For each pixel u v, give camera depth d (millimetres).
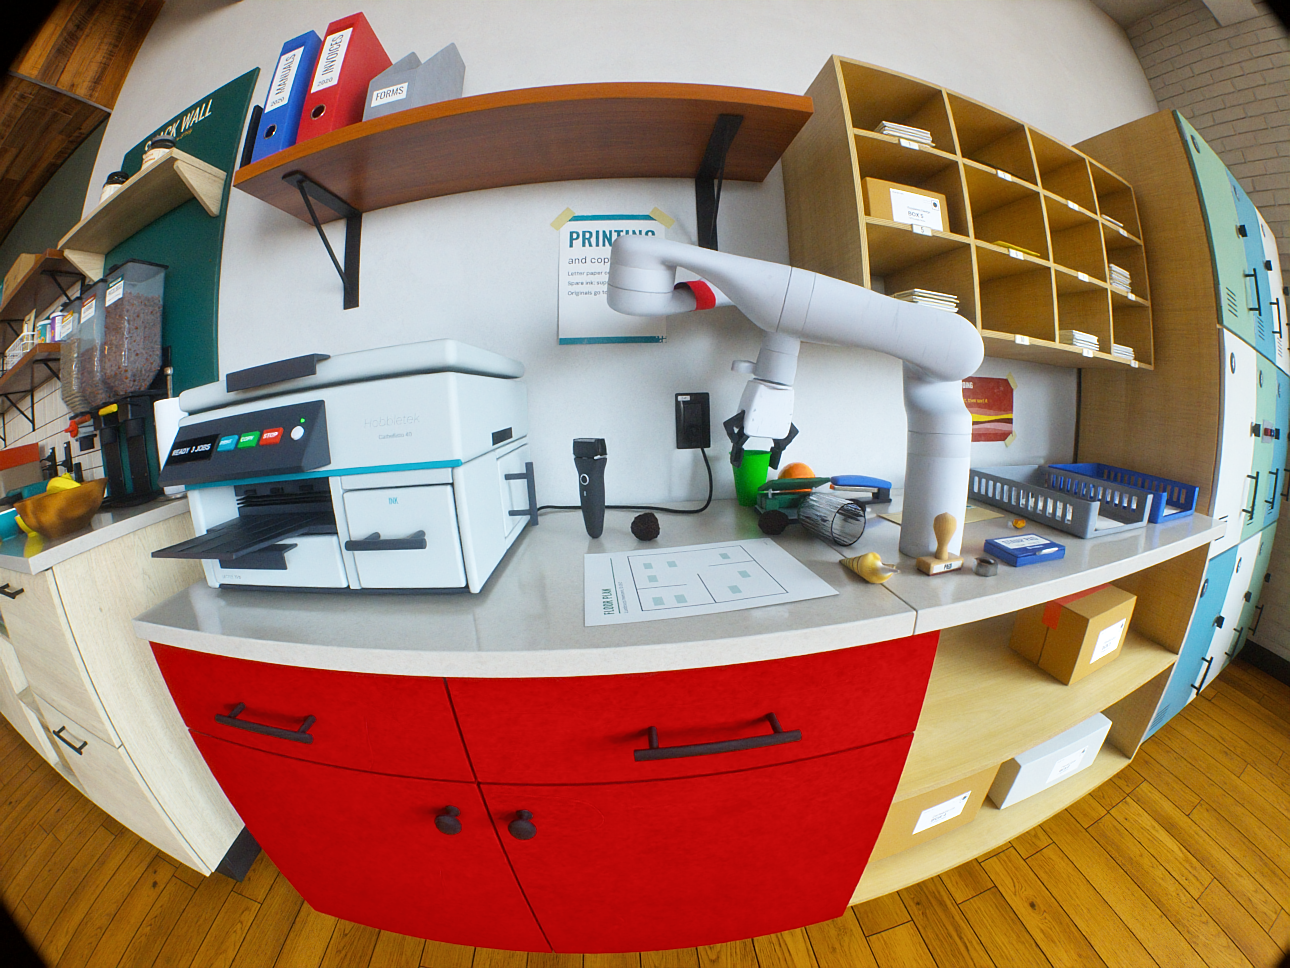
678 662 410
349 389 439
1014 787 711
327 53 441
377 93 498
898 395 976
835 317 510
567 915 516
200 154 626
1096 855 546
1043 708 635
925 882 682
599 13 714
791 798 486
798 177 773
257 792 429
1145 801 603
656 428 944
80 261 509
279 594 488
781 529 697
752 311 543
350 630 414
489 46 711
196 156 624
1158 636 688
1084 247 683
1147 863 430
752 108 563
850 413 974
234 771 419
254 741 410
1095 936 347
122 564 491
